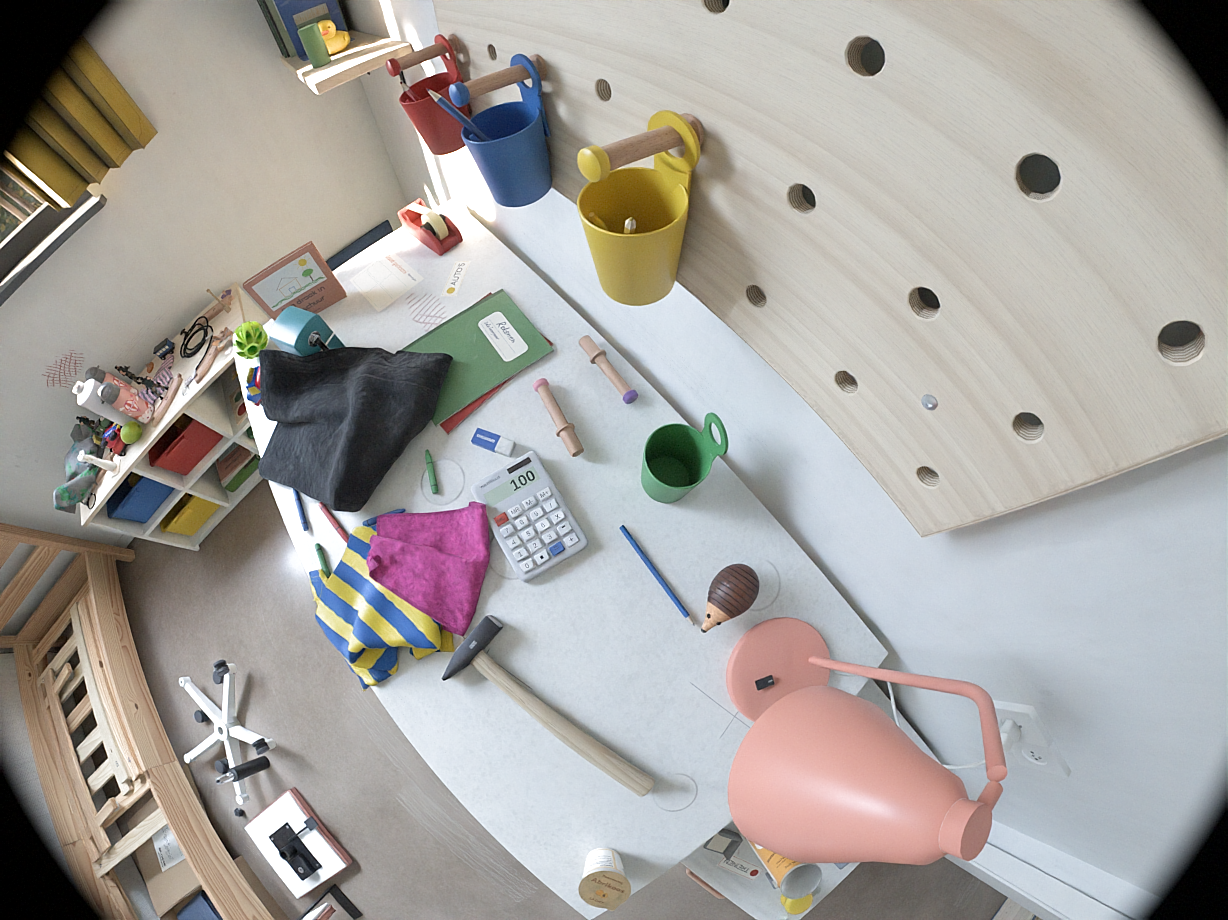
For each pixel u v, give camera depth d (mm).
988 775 122
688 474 552
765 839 169
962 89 90
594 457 556
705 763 431
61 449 605
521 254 706
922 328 191
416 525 499
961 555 304
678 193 260
